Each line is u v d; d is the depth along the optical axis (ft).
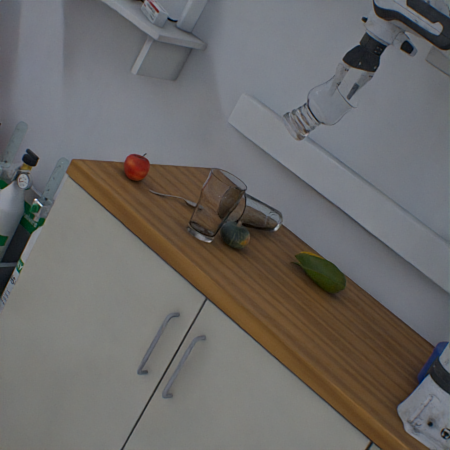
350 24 10.095
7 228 11.755
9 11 12.347
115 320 9.101
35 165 11.655
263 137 10.387
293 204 10.405
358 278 10.044
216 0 10.872
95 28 11.679
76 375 9.322
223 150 10.819
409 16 7.933
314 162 10.101
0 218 11.693
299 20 10.378
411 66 9.775
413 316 9.754
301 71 10.366
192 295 8.699
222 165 10.824
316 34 10.282
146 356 8.782
